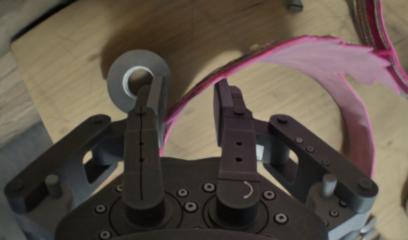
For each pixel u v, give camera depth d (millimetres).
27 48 243
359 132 260
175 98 263
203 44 260
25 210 97
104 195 100
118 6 248
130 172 100
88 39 249
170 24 255
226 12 258
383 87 282
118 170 265
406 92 262
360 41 274
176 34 256
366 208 101
